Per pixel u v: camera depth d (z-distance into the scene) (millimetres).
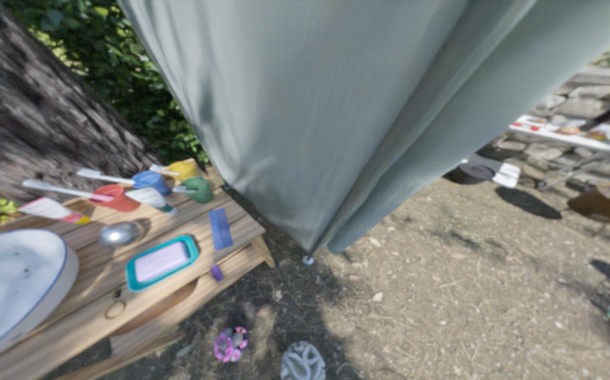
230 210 458
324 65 214
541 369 721
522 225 1228
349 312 863
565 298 902
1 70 319
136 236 367
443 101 181
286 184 541
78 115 428
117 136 517
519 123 1300
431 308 874
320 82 233
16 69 336
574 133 1164
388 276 984
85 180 489
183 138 1286
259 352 759
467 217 1279
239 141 567
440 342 779
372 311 866
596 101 1249
